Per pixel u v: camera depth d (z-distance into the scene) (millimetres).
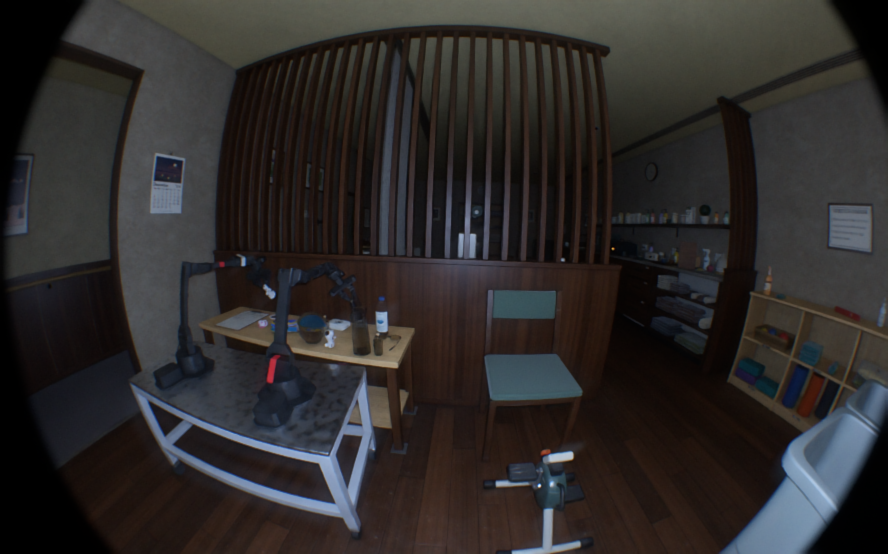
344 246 1442
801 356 625
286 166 1367
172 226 1035
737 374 1211
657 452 898
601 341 1433
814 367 485
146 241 830
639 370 1785
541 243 1387
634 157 3360
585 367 1456
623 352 2152
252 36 977
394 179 1366
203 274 1338
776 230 1111
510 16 1112
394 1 989
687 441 892
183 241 1141
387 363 1005
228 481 488
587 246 1418
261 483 672
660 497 619
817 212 651
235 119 1329
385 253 1597
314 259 1417
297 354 1501
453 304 1425
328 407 685
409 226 1395
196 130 1089
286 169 1369
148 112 648
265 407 549
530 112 2496
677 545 344
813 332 646
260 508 544
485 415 1412
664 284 2310
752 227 1310
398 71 1488
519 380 1077
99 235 807
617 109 2062
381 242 1512
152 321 857
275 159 1362
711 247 1959
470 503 790
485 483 868
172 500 319
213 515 391
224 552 263
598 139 2970
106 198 845
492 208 6919
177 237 1086
